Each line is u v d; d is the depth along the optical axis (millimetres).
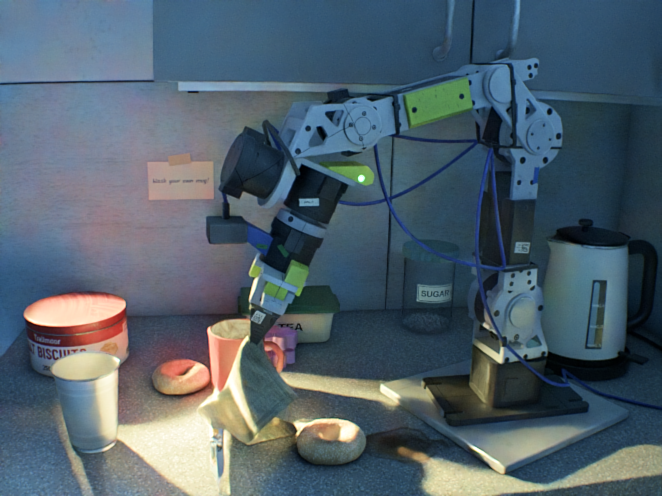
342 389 963
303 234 712
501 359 849
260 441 813
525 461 768
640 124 1245
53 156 1135
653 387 975
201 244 1219
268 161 685
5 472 717
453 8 835
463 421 838
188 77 852
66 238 1177
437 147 1238
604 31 919
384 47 880
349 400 930
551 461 780
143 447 791
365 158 1223
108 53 1104
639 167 1255
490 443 798
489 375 864
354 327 1205
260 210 1219
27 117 1110
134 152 1156
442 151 1242
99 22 1088
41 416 849
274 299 680
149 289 1226
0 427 813
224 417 766
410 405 896
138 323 1193
